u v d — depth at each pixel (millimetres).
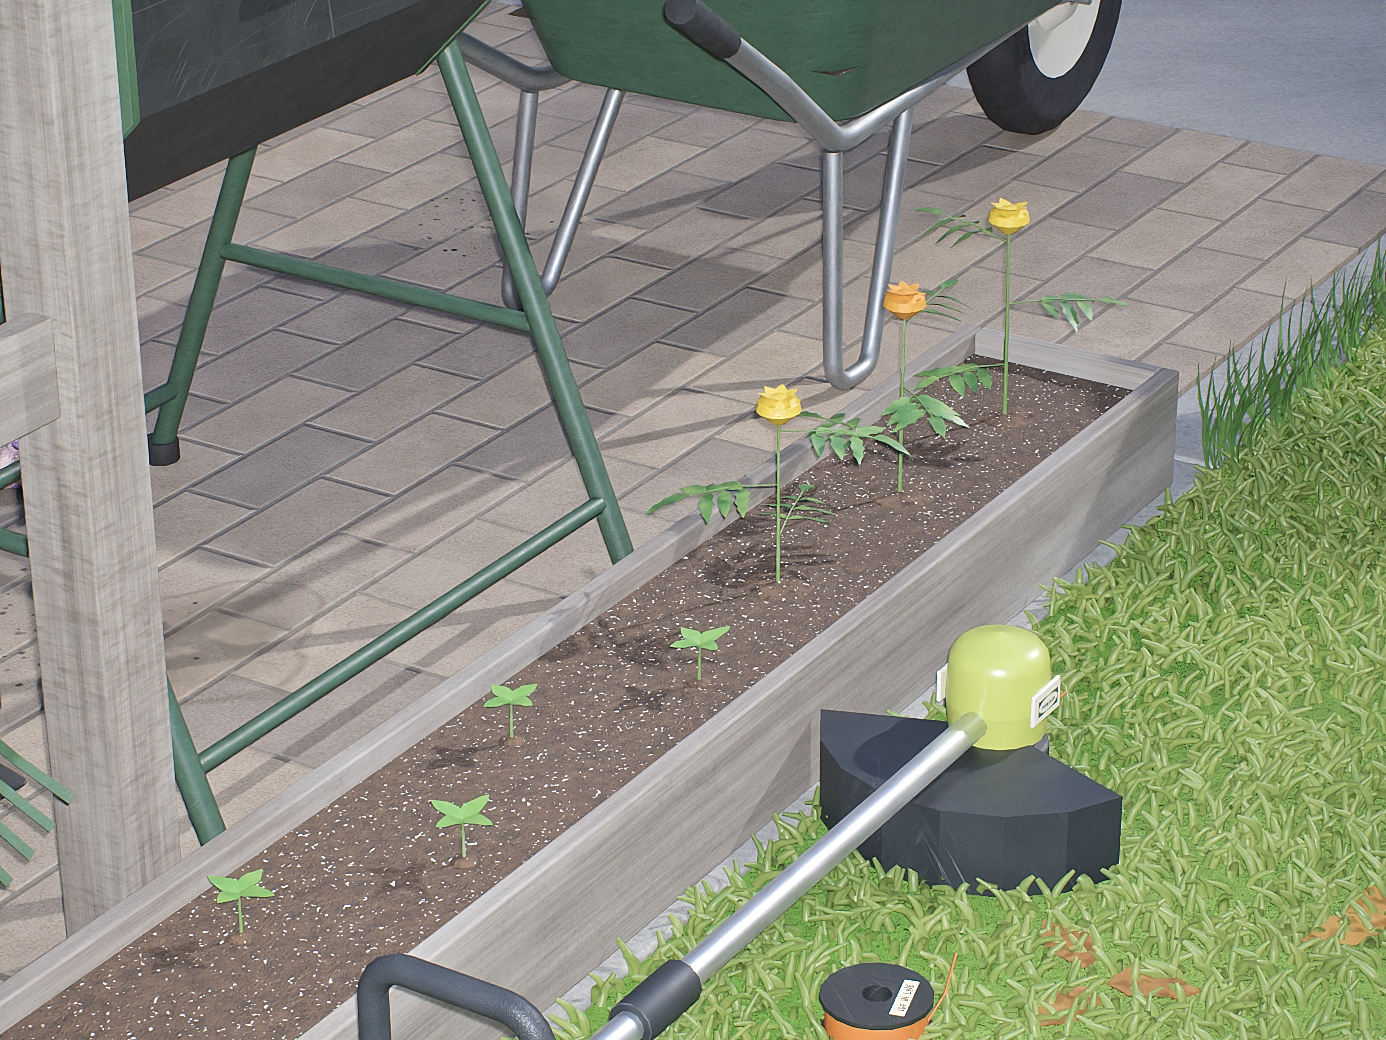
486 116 4701
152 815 2706
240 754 3098
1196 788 3016
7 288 2517
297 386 3858
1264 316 4032
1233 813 2991
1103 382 3586
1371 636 3256
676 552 3207
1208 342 3961
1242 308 4055
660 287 4125
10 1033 2509
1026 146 4578
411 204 4389
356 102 4759
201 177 4485
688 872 2874
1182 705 3147
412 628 3116
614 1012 2528
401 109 4730
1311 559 3422
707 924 2808
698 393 3834
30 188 2465
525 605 3364
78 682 2636
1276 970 2762
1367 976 2741
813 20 3643
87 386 2521
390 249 4244
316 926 2641
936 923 2819
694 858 2877
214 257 3516
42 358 2502
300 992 2557
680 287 4124
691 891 2858
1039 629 3288
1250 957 2754
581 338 3981
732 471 3645
